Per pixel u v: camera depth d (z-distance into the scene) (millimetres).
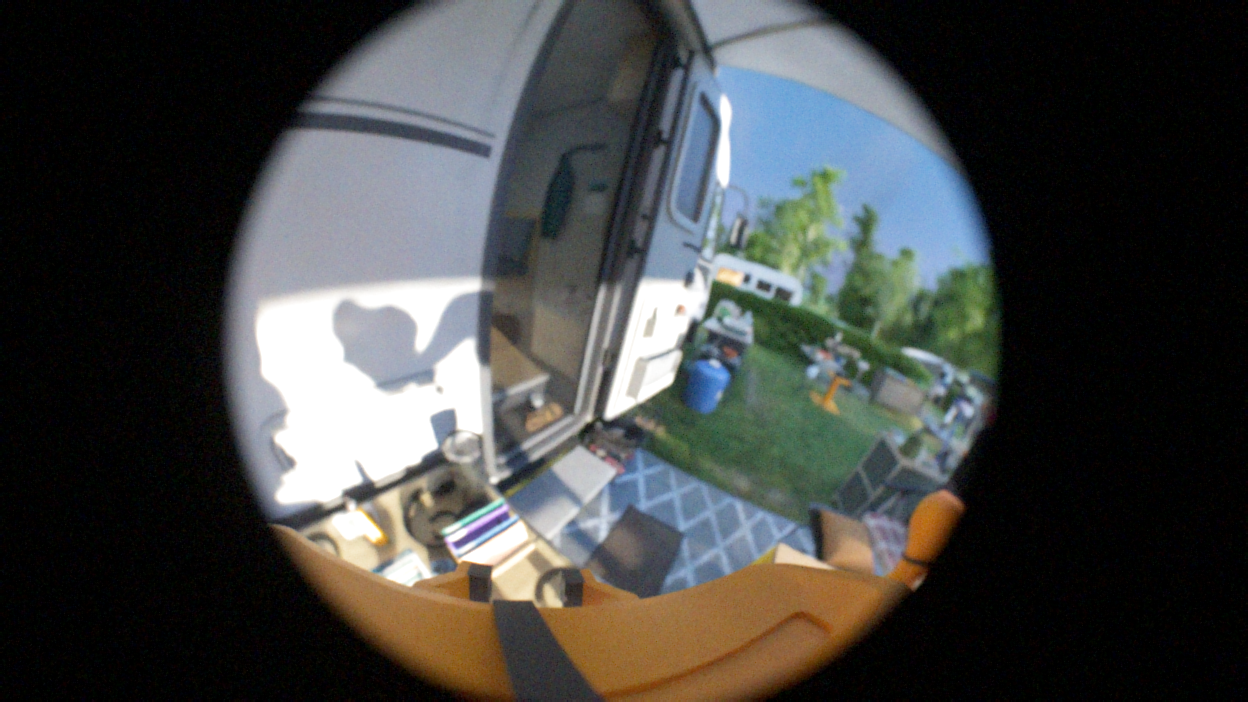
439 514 373
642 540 998
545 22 257
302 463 199
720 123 951
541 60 319
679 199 1008
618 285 1009
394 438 400
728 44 549
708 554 938
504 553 329
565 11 256
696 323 2751
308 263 185
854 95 426
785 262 12440
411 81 179
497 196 437
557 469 1103
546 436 1046
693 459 1666
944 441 926
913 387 2934
